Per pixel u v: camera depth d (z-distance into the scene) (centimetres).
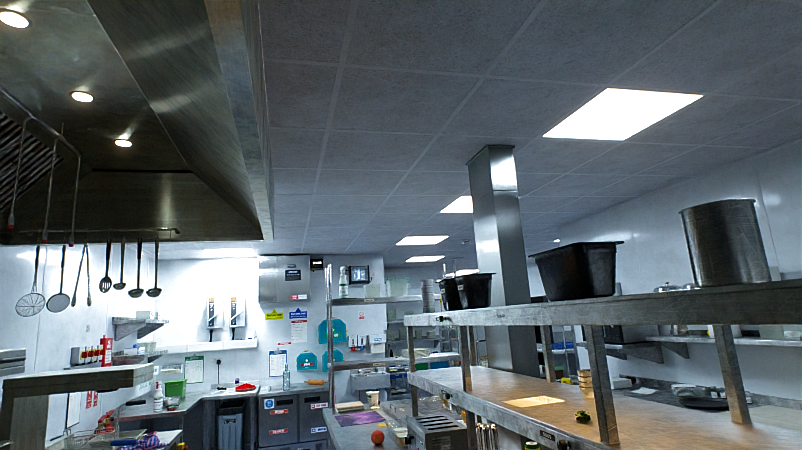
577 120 238.0
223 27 83.7
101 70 177.0
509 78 189.7
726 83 207.0
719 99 223.3
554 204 425.3
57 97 194.5
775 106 235.9
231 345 581.4
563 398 156.8
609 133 258.9
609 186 373.7
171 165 281.8
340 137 239.1
